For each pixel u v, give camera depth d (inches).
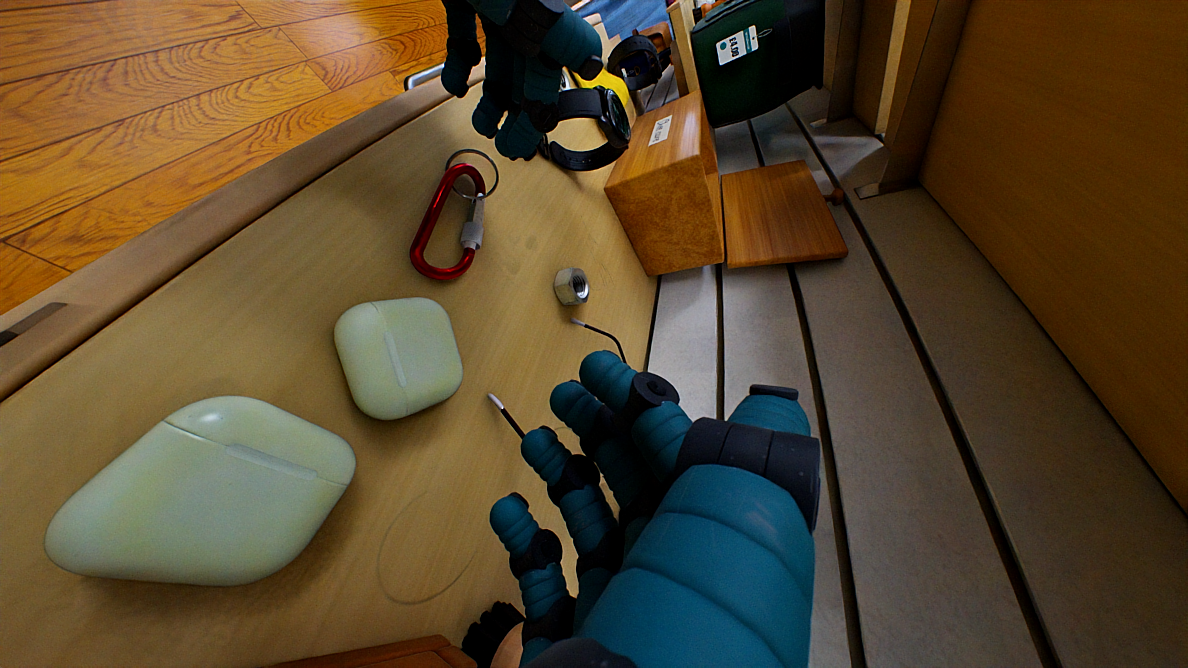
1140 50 4.96
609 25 41.76
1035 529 6.11
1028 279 8.44
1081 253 6.76
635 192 12.64
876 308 11.31
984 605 5.85
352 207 4.32
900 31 13.38
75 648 1.97
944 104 10.95
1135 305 5.71
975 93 9.33
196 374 2.79
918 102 11.36
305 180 3.79
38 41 13.00
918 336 10.10
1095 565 5.36
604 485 10.60
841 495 8.50
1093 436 6.43
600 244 12.09
